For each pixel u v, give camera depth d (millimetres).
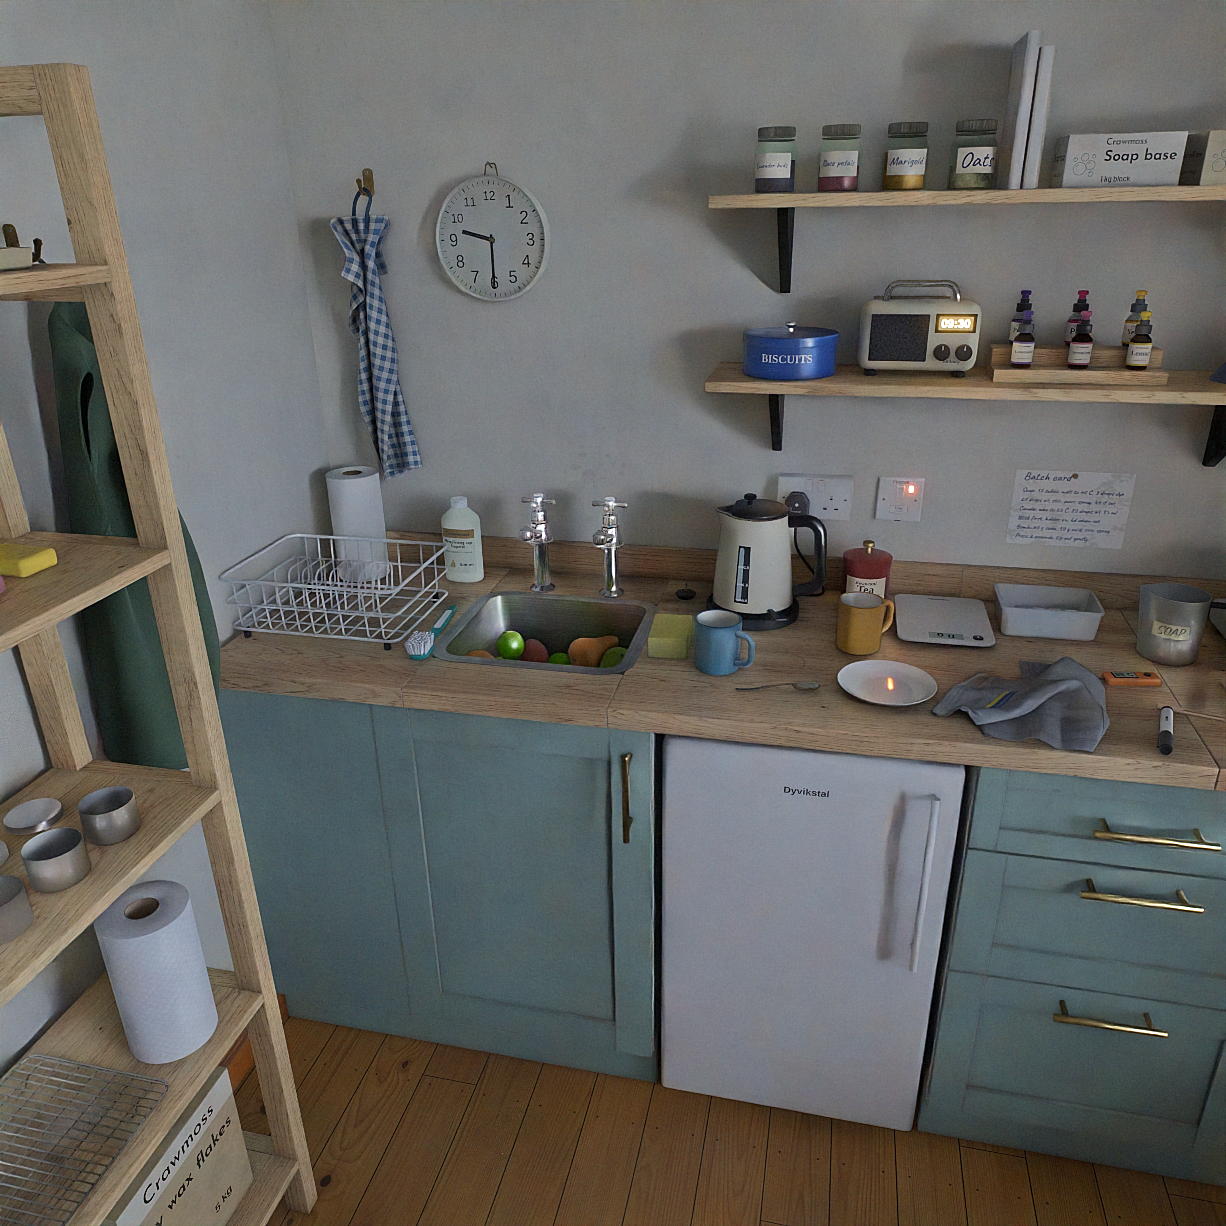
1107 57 1571
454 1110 1919
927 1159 1803
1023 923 1576
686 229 1820
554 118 1797
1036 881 1532
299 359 2034
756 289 1833
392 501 2189
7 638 994
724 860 1660
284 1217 1723
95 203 1067
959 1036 1685
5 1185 1210
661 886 1829
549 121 1801
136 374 1147
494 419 2056
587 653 1863
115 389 1153
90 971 1568
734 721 1521
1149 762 1391
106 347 1134
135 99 1521
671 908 1727
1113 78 1580
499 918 1835
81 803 1264
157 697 1521
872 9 1618
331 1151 1841
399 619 1914
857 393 1649
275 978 2036
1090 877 1507
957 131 1542
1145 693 1578
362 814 1801
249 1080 1994
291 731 1762
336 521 2064
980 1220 1695
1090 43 1569
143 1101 1340
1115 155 1474
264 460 1937
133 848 1246
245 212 1817
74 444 1356
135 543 1249
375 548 2095
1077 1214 1701
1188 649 1652
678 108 1743
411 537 2191
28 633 1020
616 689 1629
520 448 2068
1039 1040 1660
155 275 1594
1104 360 1632
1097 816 1473
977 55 1610
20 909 1096
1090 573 1883
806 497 1925
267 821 1864
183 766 1589
